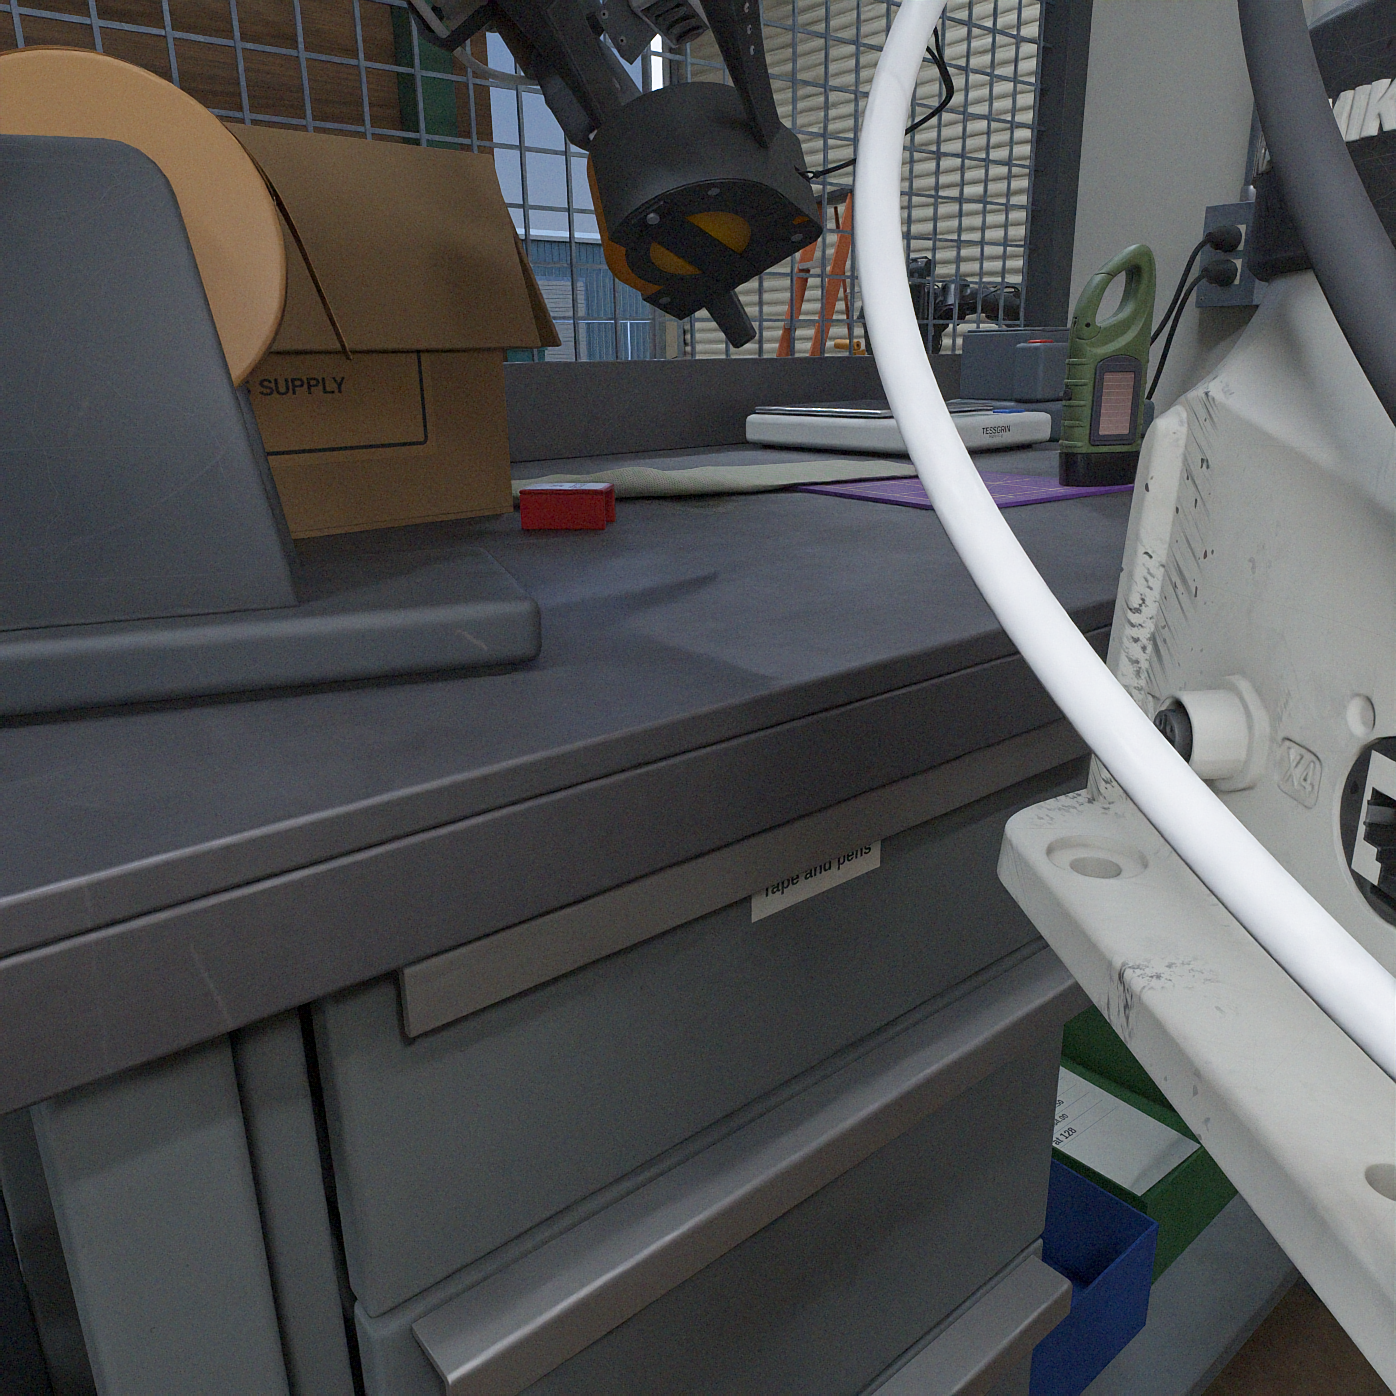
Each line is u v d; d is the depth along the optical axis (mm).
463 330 605
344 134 1008
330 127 904
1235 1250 1028
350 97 1004
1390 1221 111
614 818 293
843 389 1268
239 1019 237
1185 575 182
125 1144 278
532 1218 364
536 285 679
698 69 7119
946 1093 467
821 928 428
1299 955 76
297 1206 326
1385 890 136
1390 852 137
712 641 376
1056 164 1487
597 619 410
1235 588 167
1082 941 169
